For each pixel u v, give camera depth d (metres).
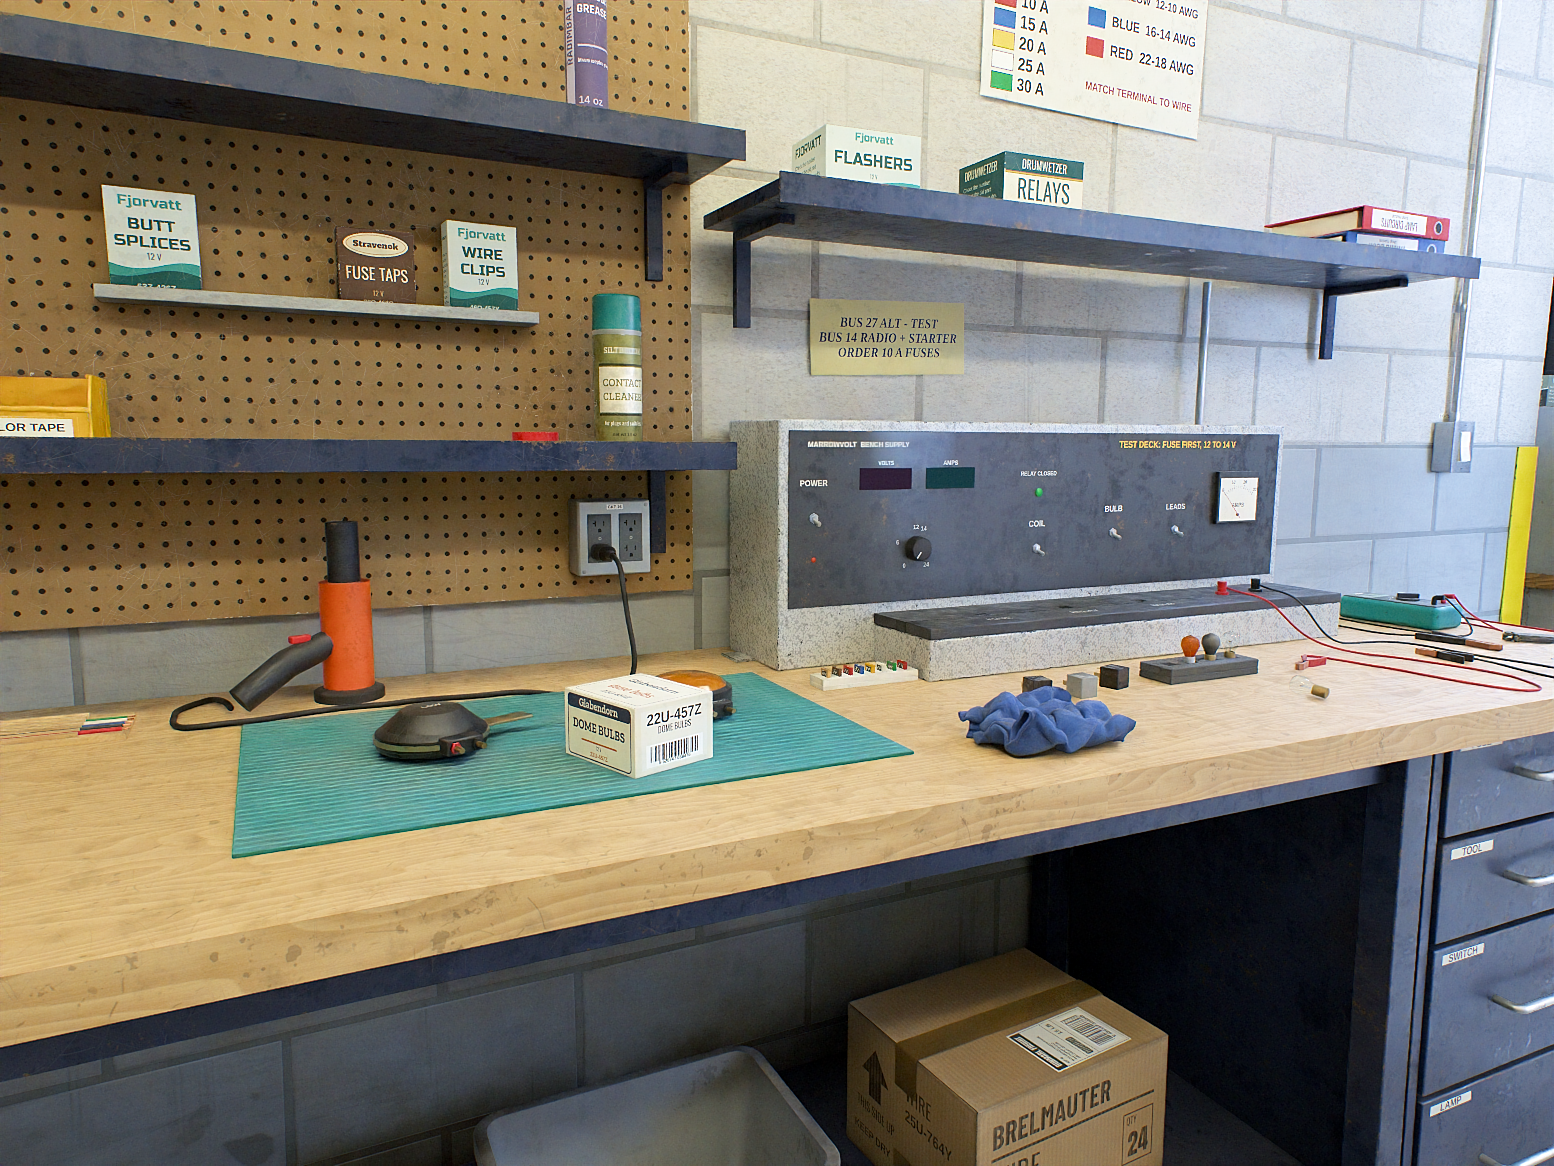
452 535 1.455
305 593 1.382
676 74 1.516
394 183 1.369
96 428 1.152
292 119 1.246
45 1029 0.670
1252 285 2.104
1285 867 1.605
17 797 0.975
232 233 1.297
